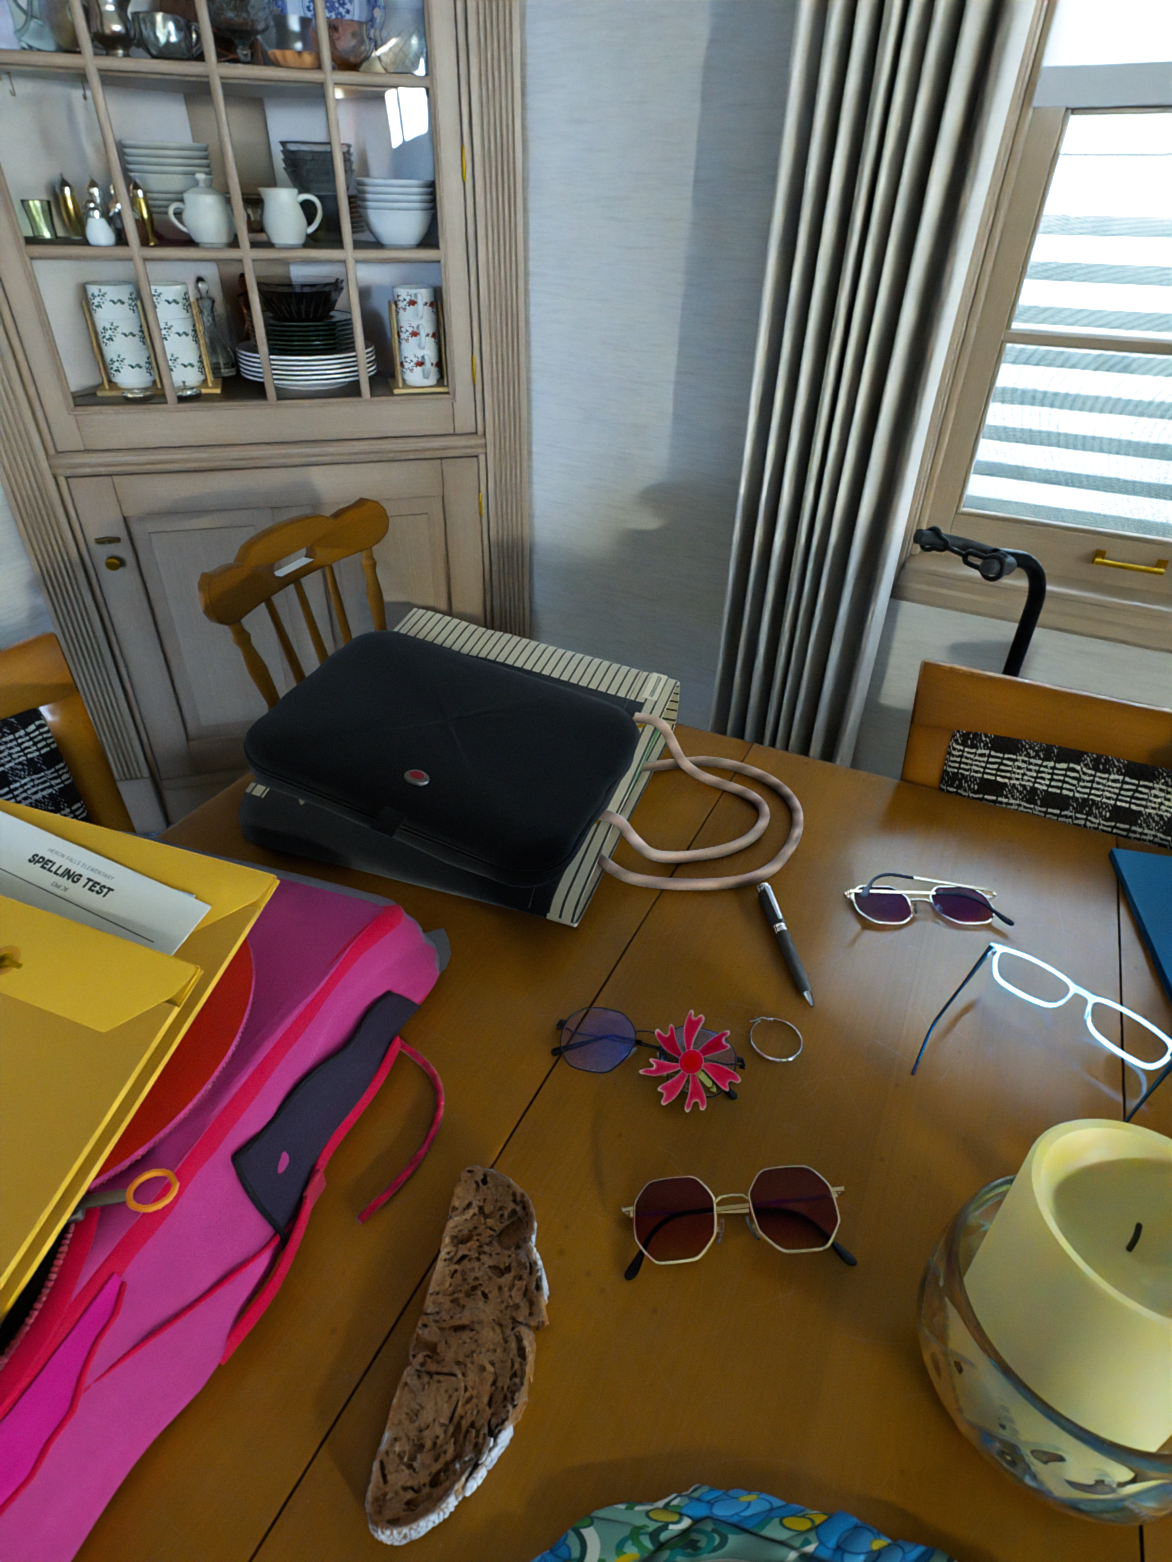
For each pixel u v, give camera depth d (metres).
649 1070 0.618
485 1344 0.476
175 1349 0.449
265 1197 0.510
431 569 1.900
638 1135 0.594
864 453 1.442
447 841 0.725
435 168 1.514
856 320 1.311
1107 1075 0.642
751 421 1.451
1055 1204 0.402
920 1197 0.563
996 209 1.305
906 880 0.815
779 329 1.413
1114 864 0.835
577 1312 0.502
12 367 1.488
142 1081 0.475
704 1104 0.597
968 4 1.092
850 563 1.480
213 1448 0.448
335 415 1.677
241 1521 0.425
